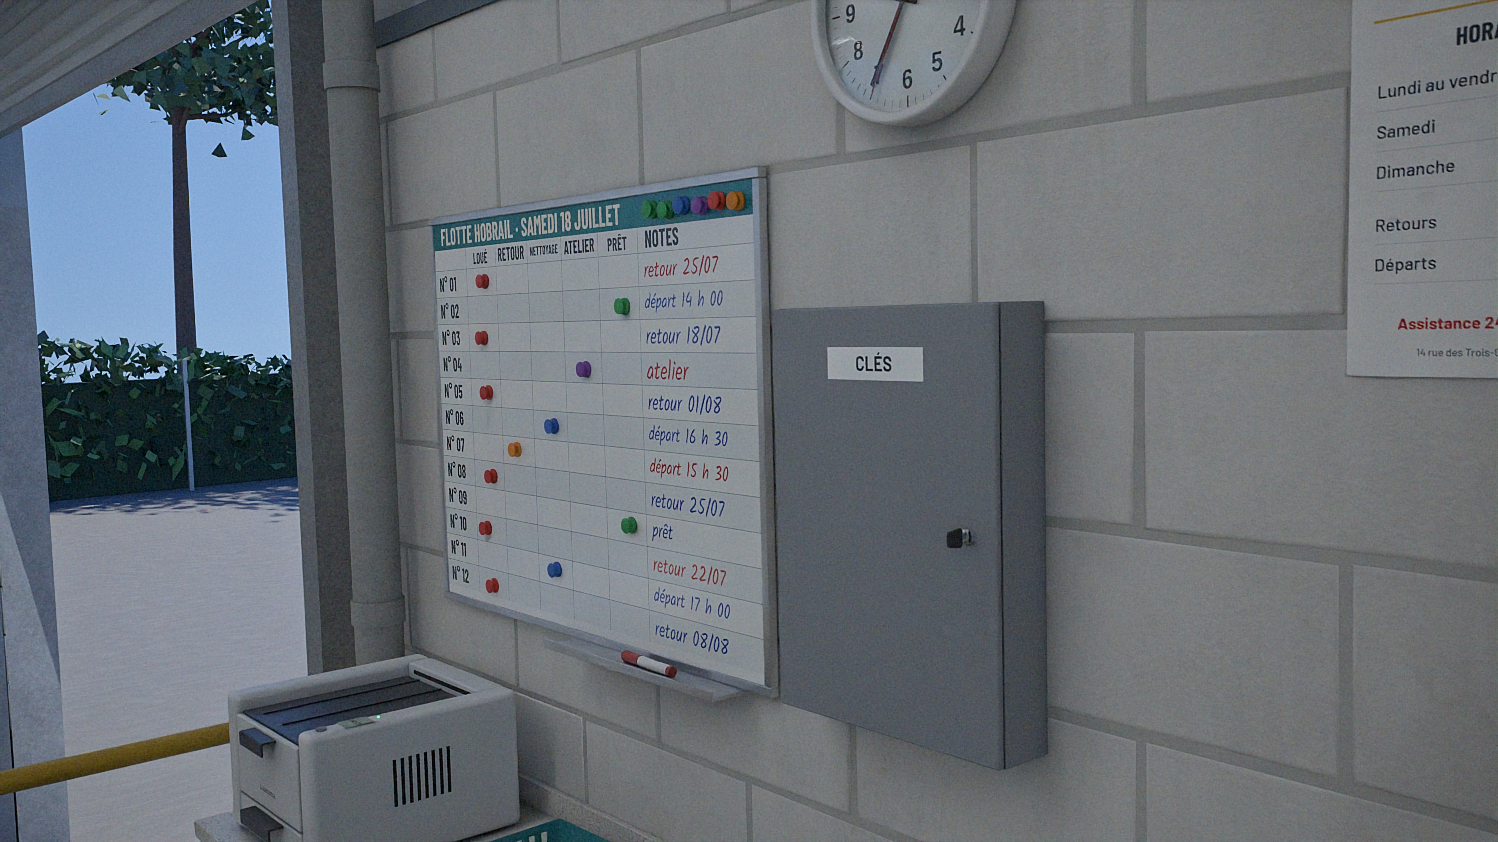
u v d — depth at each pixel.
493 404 2.461
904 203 1.659
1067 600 1.511
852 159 1.725
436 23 2.546
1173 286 1.379
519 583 2.435
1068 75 1.460
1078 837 1.524
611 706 2.255
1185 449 1.381
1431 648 1.207
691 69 1.966
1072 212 1.467
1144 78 1.390
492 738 2.313
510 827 2.359
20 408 6.078
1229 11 1.312
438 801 2.251
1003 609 1.480
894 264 1.679
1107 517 1.462
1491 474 1.158
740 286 1.891
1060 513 1.510
